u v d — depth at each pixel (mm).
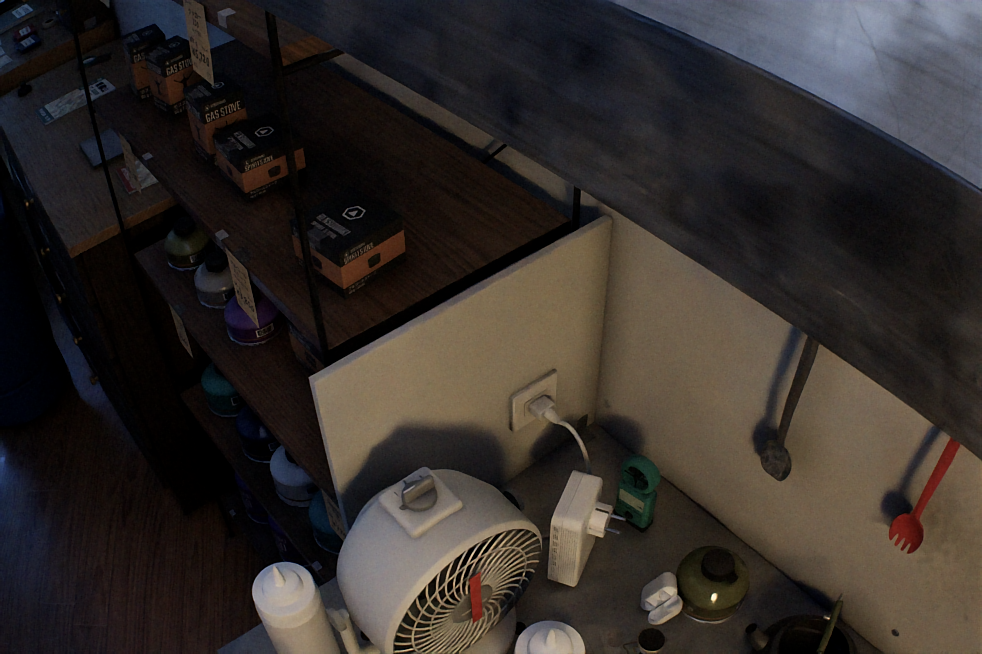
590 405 1206
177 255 1453
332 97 1245
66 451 2280
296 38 664
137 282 1552
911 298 205
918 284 201
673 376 1054
